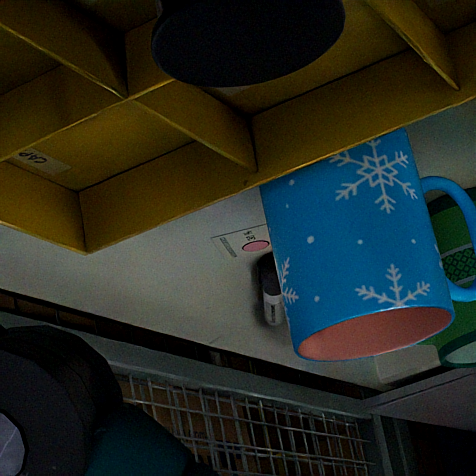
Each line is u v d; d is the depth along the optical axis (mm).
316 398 1168
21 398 93
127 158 673
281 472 2252
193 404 1768
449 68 585
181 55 284
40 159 652
